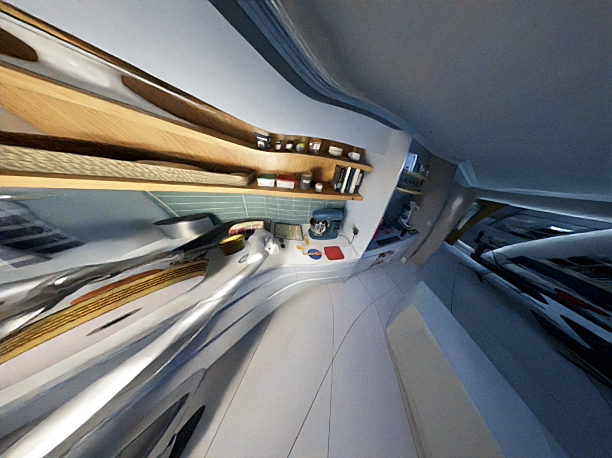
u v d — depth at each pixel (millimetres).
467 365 791
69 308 540
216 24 403
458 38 424
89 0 379
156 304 569
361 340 1056
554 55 482
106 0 380
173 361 713
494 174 1674
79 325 507
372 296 1367
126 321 556
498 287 2462
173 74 407
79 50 443
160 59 400
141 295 537
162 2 387
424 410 942
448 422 838
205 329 704
